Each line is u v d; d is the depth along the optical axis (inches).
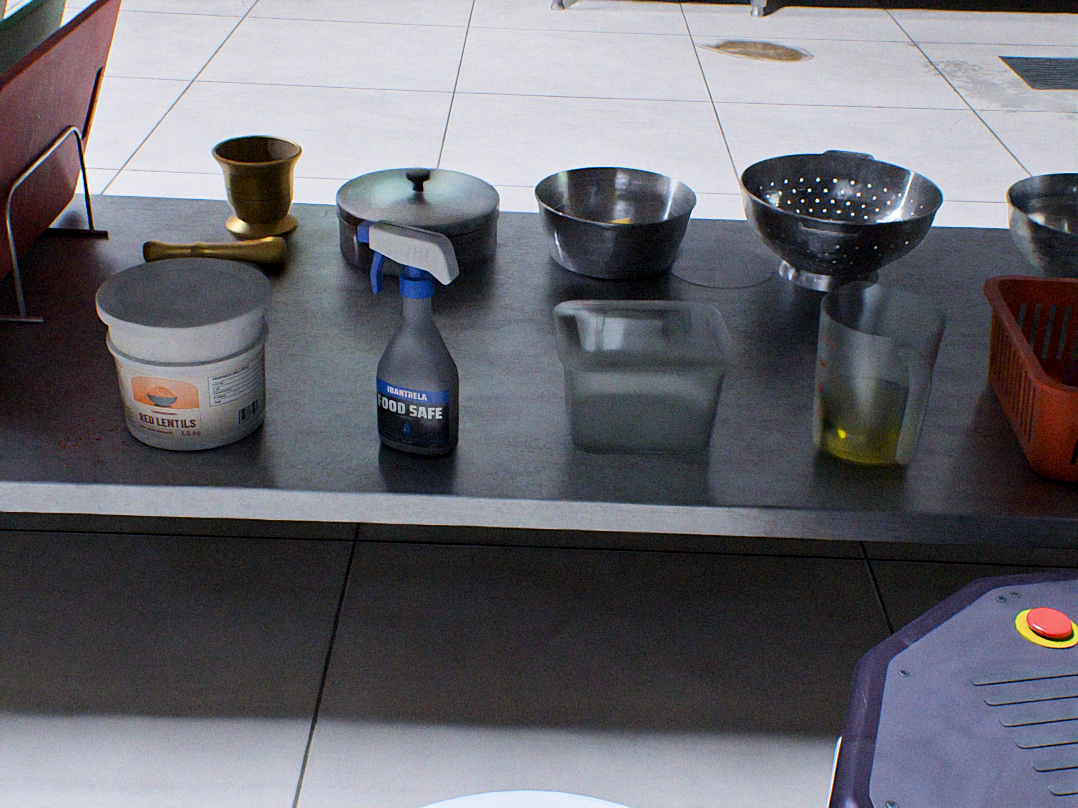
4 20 62.41
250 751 51.36
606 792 50.13
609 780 50.66
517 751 51.79
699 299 67.05
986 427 56.94
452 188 70.42
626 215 73.88
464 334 62.79
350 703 53.78
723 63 137.41
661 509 51.17
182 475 51.58
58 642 56.46
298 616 58.37
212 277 54.25
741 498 51.53
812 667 56.66
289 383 58.12
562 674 55.68
